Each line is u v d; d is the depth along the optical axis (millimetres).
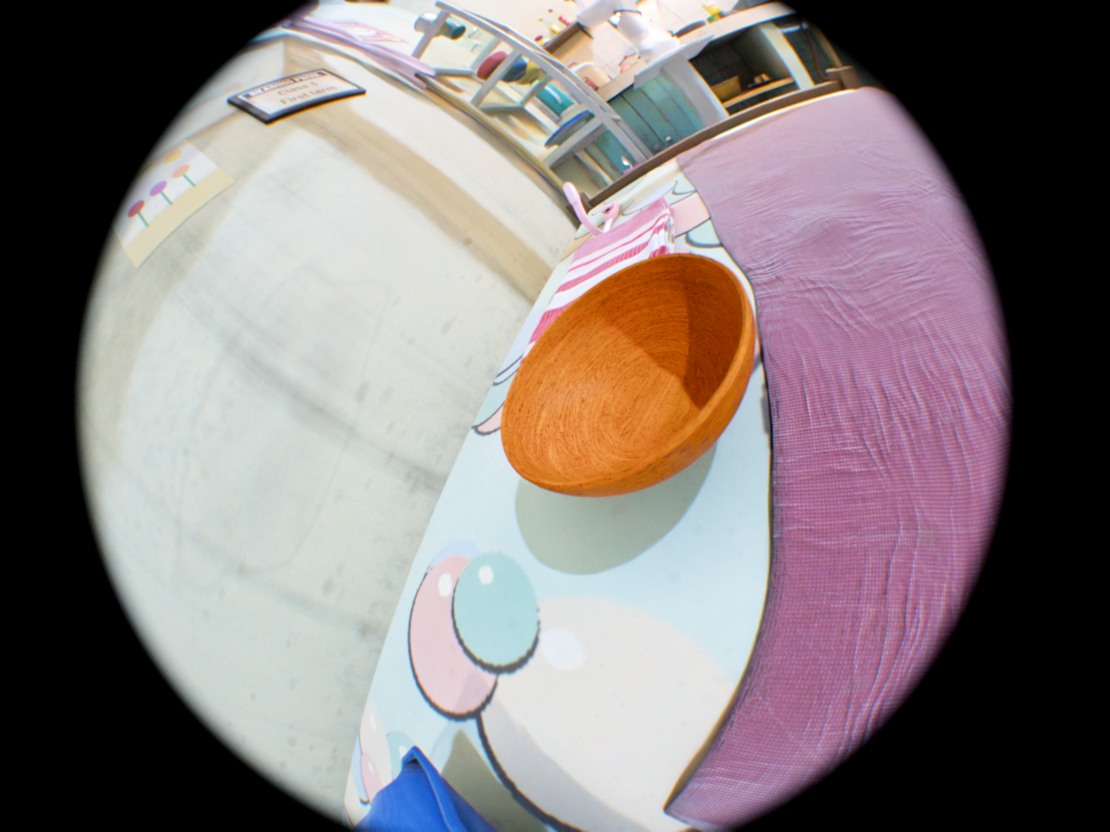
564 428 143
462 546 188
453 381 384
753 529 69
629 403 140
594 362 159
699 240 185
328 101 213
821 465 59
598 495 76
